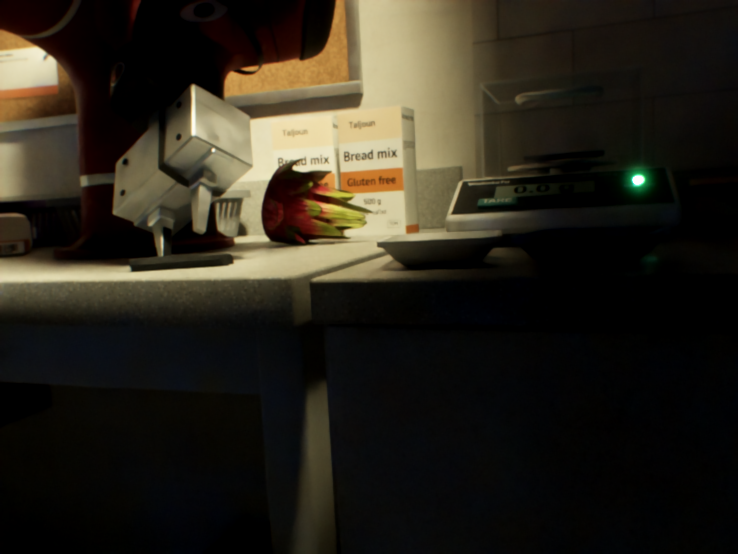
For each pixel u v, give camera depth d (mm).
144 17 654
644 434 391
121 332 556
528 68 944
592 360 395
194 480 1250
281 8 661
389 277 412
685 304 355
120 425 1291
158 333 544
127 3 758
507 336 409
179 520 1274
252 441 1195
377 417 447
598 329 392
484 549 434
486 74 964
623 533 403
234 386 527
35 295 532
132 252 730
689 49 875
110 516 1331
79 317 520
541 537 420
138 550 1319
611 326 369
